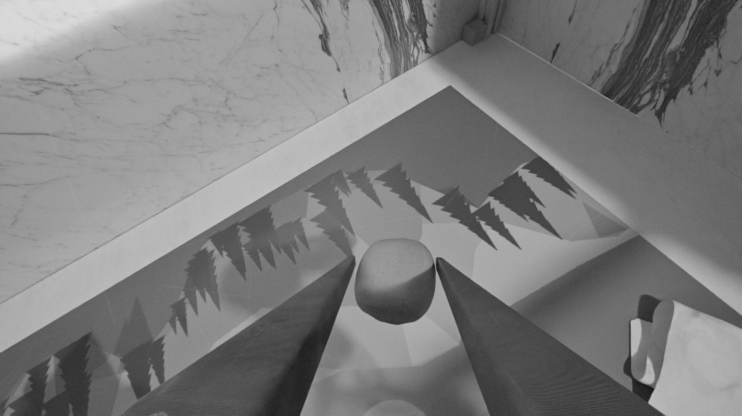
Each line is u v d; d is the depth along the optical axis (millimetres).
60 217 367
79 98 289
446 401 282
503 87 455
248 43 336
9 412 338
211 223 420
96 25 258
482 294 109
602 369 275
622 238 325
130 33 274
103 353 353
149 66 301
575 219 343
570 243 331
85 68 275
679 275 301
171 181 415
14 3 225
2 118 269
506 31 499
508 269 328
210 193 445
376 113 470
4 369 363
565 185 364
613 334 286
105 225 410
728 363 247
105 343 359
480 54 496
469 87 466
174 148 381
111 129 325
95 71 281
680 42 320
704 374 247
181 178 420
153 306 372
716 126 333
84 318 378
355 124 466
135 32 275
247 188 439
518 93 445
